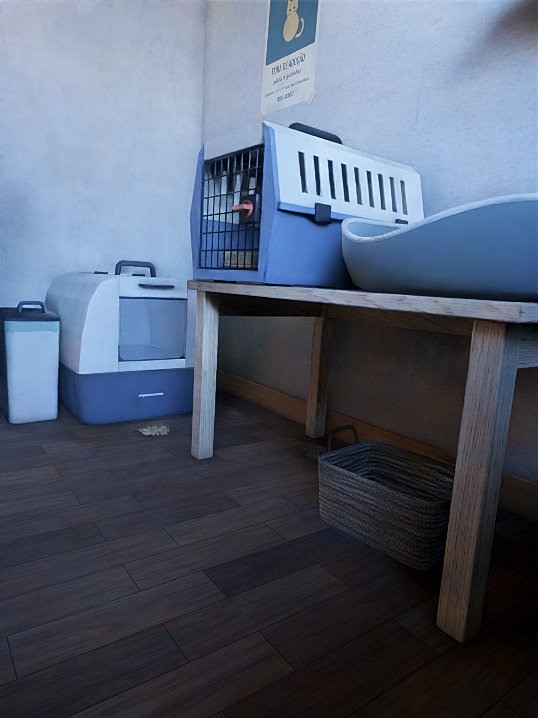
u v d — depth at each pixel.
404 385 1.131
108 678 0.492
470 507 0.551
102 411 1.296
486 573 0.574
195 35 1.785
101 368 1.262
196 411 1.092
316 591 0.651
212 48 1.764
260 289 0.842
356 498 0.781
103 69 1.622
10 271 1.558
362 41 1.188
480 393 0.535
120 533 0.767
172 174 1.819
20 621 0.564
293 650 0.544
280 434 1.316
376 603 0.634
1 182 1.505
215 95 1.762
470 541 0.553
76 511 0.829
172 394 1.406
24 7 1.467
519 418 0.916
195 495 0.917
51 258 1.623
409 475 0.903
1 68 1.458
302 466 1.095
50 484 0.927
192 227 1.007
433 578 0.697
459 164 0.993
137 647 0.535
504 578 0.707
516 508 0.916
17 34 1.467
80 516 0.813
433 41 1.029
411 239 0.612
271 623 0.585
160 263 1.847
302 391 1.434
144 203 1.775
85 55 1.584
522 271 0.587
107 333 1.256
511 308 0.488
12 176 1.519
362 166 0.932
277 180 0.796
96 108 1.629
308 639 0.563
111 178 1.693
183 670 0.508
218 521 0.824
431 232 0.596
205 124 1.830
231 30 1.657
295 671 0.515
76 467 1.014
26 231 1.566
